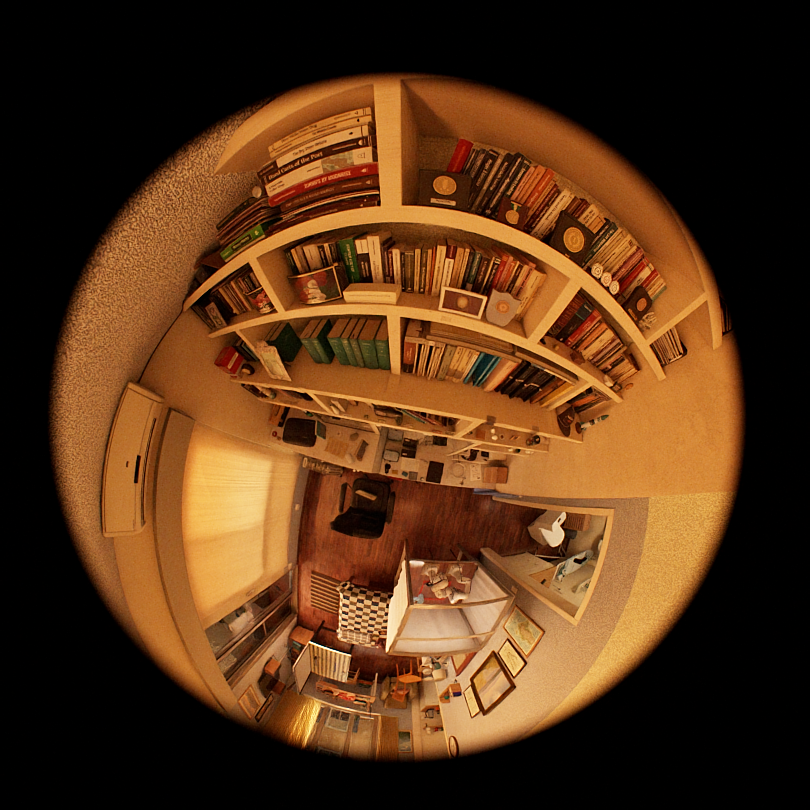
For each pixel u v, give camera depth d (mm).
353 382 808
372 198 137
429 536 2165
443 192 102
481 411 749
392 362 733
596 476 478
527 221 117
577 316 277
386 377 814
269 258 268
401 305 439
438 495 2391
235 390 961
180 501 339
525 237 131
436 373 782
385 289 404
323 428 1470
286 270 369
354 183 93
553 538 1459
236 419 1017
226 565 563
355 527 1370
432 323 529
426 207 141
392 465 1940
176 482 344
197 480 559
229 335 744
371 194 128
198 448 601
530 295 321
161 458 261
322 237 330
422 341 584
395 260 351
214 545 536
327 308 469
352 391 792
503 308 356
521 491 1268
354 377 818
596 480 469
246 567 798
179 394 429
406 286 442
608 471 392
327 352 783
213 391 731
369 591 1528
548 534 1563
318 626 1273
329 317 846
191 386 521
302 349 905
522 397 758
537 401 741
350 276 418
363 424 1496
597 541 959
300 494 2212
